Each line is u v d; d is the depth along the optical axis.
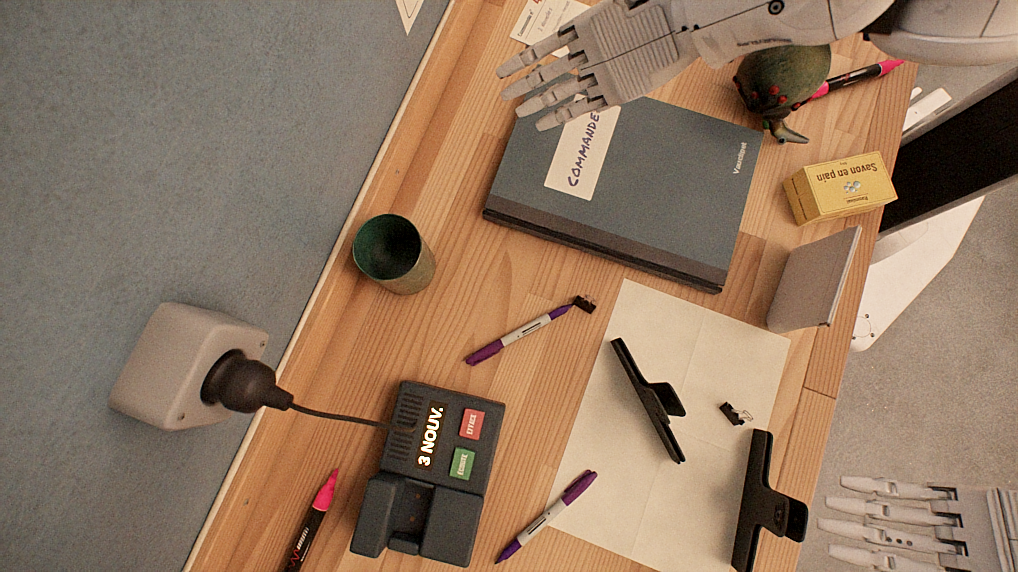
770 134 0.608
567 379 0.549
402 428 0.420
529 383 0.548
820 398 0.545
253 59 0.308
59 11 0.197
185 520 0.429
